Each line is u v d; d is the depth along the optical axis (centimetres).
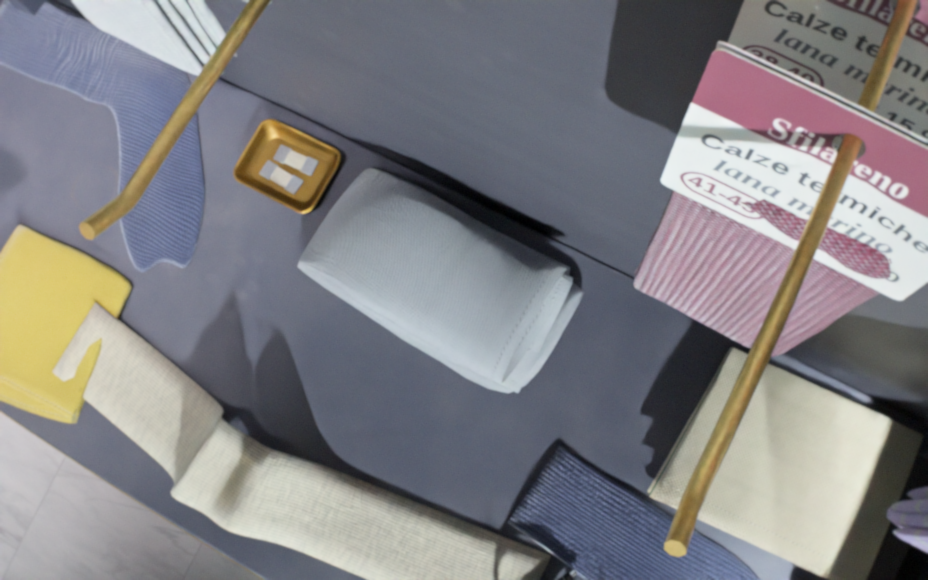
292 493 80.9
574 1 44.6
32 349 86.5
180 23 44.3
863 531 74.8
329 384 84.9
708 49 42.4
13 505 175.8
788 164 25.7
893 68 27.2
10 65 94.5
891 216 25.1
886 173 23.8
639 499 80.3
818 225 22.8
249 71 85.1
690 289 39.4
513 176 75.3
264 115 91.1
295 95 85.0
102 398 85.7
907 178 23.5
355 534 81.4
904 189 23.9
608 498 80.5
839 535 74.8
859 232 26.7
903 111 28.5
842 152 23.3
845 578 73.9
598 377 83.2
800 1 26.7
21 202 91.2
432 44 58.3
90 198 90.7
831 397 78.0
